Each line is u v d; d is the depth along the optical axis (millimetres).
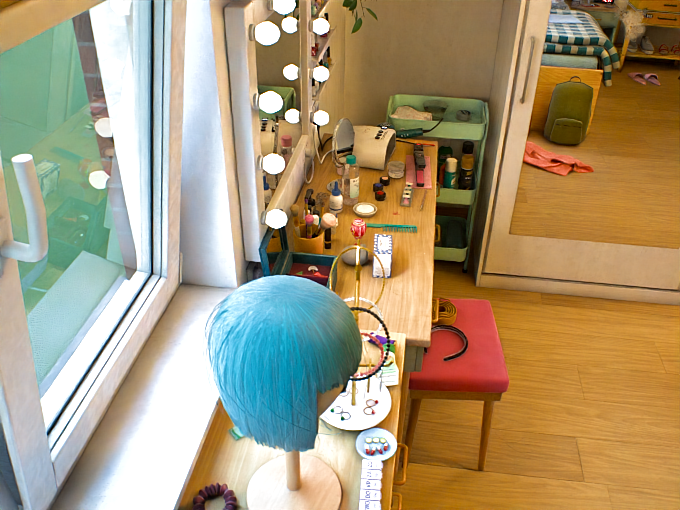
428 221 2002
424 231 1952
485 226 2778
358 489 1129
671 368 2525
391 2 2892
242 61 1261
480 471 2108
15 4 437
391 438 1212
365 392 1315
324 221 1694
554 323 2752
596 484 2066
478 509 1987
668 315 2806
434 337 1995
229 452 1191
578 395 2399
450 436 2230
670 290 2846
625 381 2463
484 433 2008
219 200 1371
